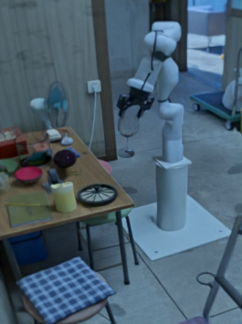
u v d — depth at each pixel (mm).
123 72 4830
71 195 1495
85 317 1297
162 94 1774
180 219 2213
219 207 2463
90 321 1729
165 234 2227
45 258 2048
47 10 2180
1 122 2484
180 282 1928
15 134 1965
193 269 2003
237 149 3140
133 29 4541
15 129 2021
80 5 2236
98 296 1327
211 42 6787
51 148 1950
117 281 1940
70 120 2672
